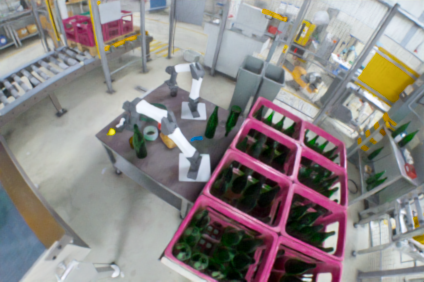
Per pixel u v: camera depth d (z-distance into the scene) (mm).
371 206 1851
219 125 1542
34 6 1989
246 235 847
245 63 2211
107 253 1228
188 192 1110
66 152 1717
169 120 1007
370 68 1891
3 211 376
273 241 668
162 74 3009
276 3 5276
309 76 3258
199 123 1512
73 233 587
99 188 1575
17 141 1609
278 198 967
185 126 1461
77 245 502
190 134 1417
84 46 2150
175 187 1114
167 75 3013
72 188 1494
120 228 1394
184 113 1542
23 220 387
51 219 422
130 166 1585
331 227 1747
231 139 1466
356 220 1846
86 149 1807
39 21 2225
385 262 1485
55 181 1481
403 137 1472
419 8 2940
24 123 1792
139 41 2735
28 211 409
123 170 1544
